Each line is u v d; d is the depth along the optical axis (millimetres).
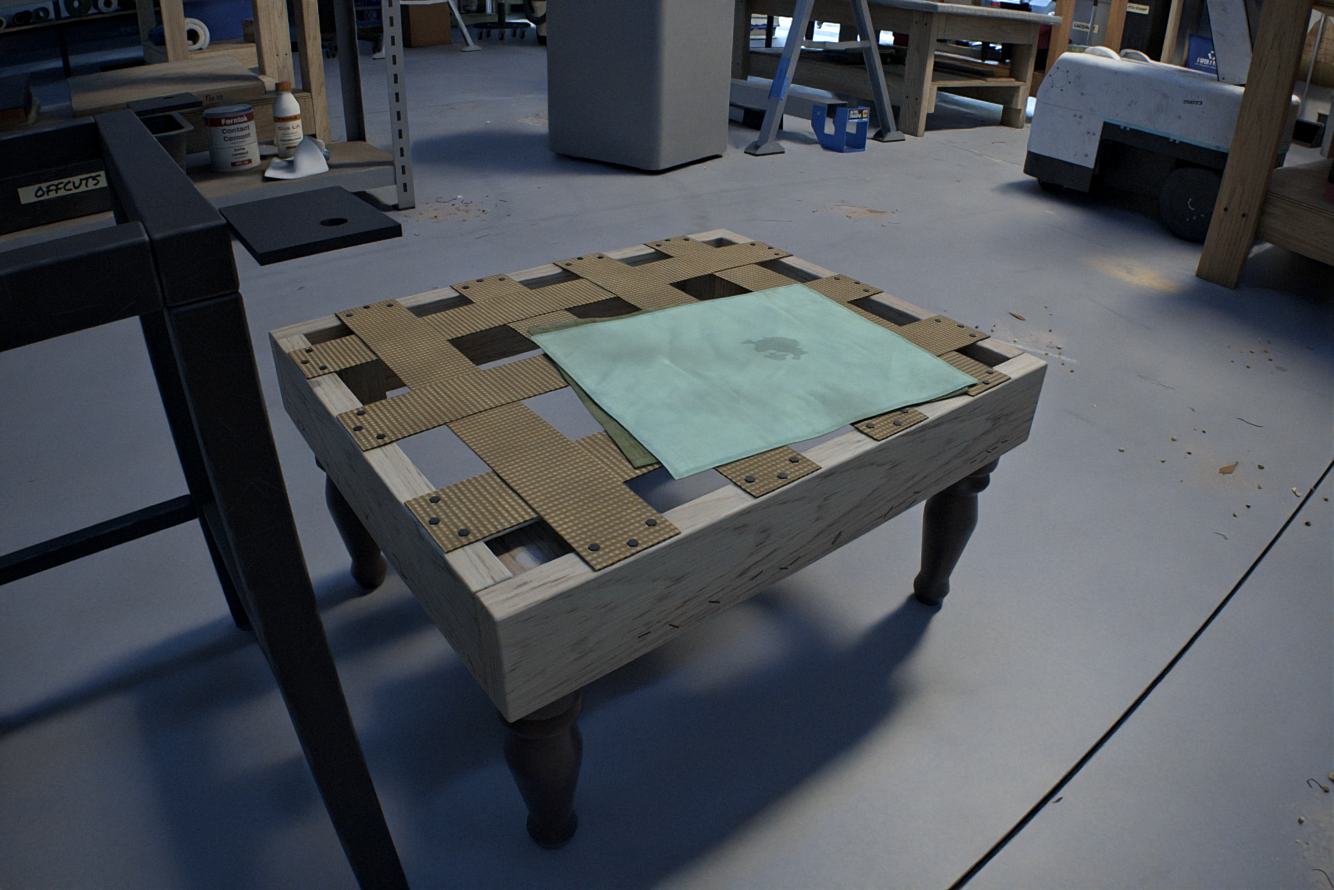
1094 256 1659
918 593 719
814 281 723
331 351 570
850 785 558
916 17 2559
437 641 663
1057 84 1950
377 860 418
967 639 686
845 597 730
